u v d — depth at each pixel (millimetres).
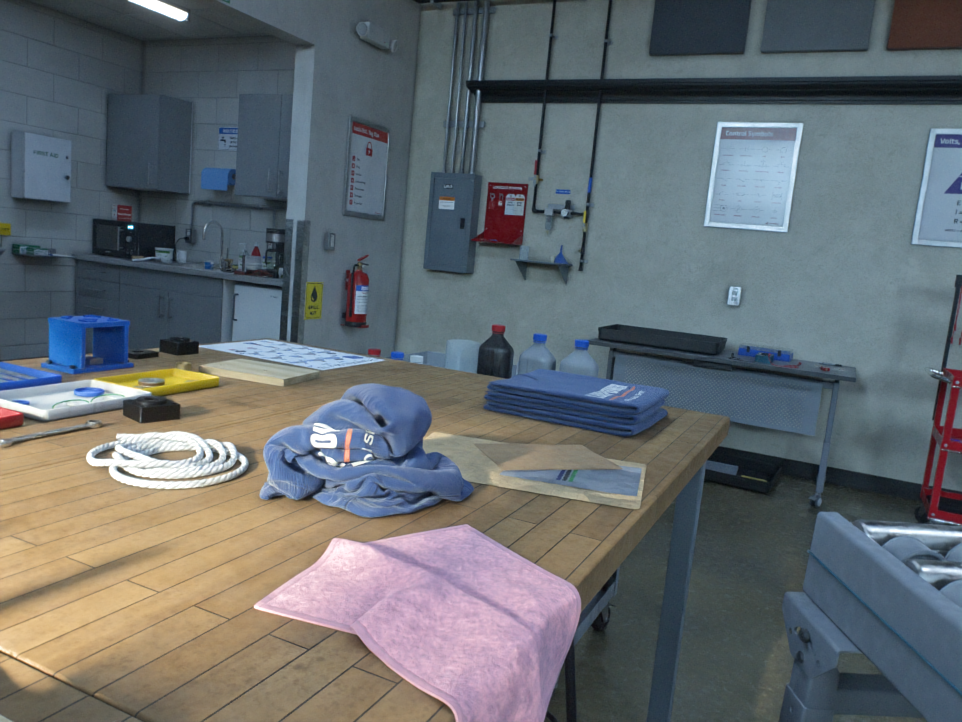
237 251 6032
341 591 707
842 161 4567
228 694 538
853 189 4555
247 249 5986
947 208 4350
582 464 1223
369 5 5135
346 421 977
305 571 741
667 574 1790
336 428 971
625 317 5227
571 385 1653
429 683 570
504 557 822
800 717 1398
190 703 524
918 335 4474
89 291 5967
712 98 4836
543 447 1312
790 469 4844
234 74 5890
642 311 5172
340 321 5360
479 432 1388
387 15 5334
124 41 6115
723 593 2952
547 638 700
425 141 5780
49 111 5645
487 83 5420
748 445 4947
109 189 6187
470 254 5609
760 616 2782
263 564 753
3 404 1217
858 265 4578
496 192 5556
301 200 4853
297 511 906
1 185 5409
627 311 5217
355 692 555
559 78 5282
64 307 5982
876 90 4412
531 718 622
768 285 4809
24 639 582
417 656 607
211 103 6016
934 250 4401
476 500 1008
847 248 4596
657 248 5091
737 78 4696
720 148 4856
